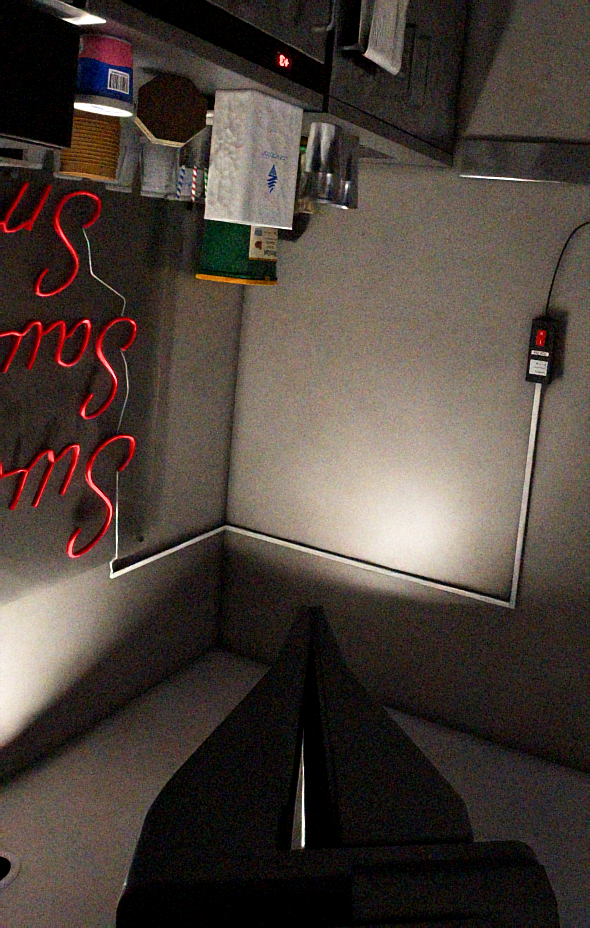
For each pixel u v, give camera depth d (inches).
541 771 83.34
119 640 84.56
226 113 55.78
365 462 92.72
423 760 5.05
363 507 93.02
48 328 69.12
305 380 95.46
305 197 66.08
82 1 38.57
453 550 88.85
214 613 100.84
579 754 84.04
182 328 88.35
